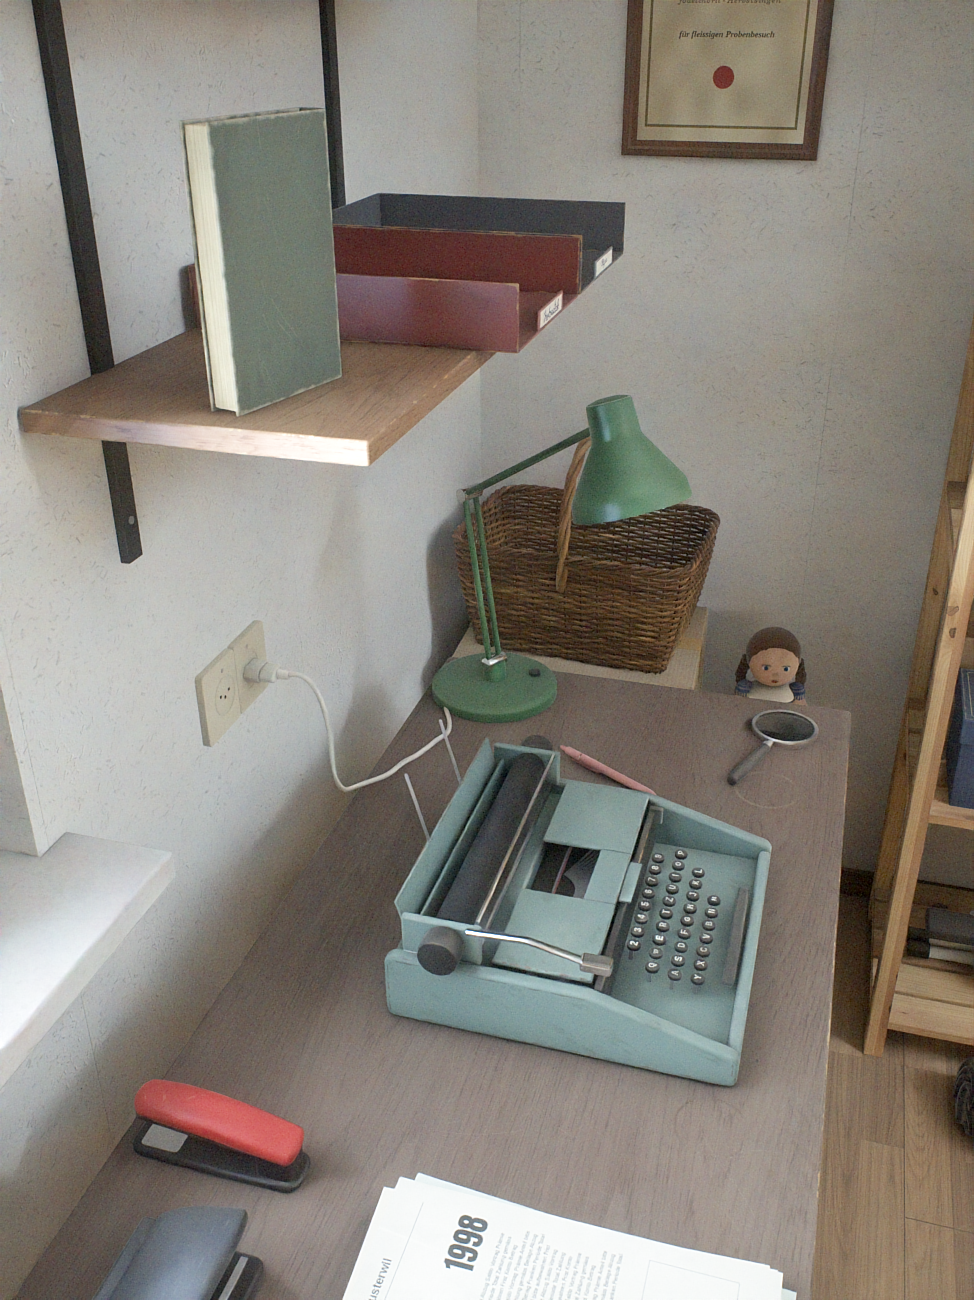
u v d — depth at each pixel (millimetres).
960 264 1883
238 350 930
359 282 1124
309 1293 897
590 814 1279
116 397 996
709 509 2069
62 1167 1184
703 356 2057
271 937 1236
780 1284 889
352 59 1495
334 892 1298
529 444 2216
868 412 2022
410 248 1344
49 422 966
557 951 1025
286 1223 948
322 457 912
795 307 1980
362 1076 1077
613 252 1531
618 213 1512
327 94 1431
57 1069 1154
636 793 1321
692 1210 957
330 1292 898
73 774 1116
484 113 1980
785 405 2055
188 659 1295
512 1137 1019
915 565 2116
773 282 1972
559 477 2229
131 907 1029
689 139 1904
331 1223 948
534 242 1303
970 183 1830
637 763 1514
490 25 1918
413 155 1733
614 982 1147
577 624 1957
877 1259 1743
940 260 1889
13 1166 1105
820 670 2256
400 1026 1129
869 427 2033
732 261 1975
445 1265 903
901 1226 1790
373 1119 1036
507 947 1101
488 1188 976
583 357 2116
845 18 1779
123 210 1078
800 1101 1051
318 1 1388
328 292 1004
